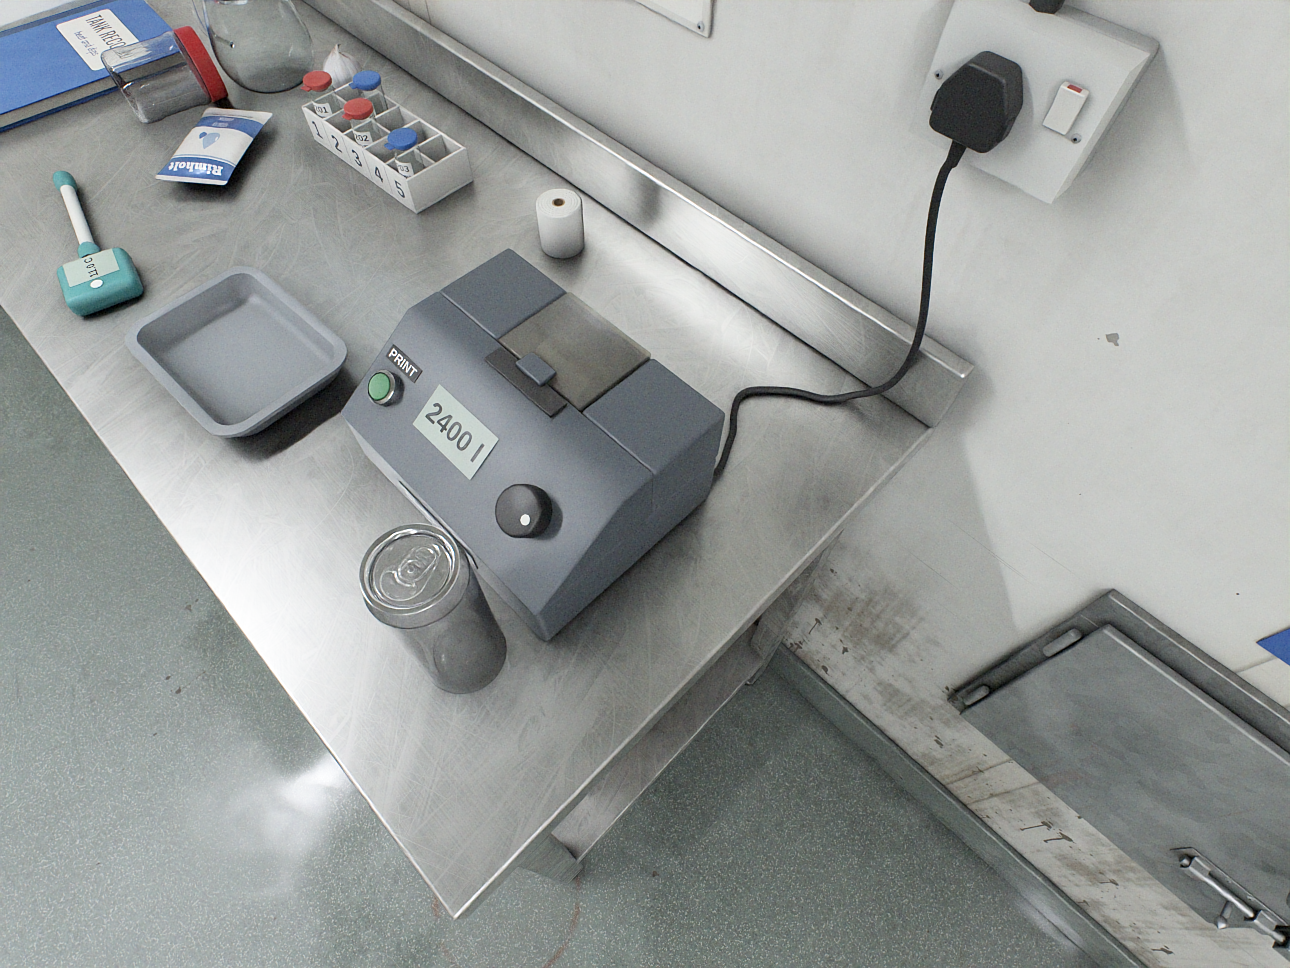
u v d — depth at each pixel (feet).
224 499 2.100
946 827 4.340
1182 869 2.677
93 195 2.808
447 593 1.353
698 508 2.098
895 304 2.197
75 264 2.492
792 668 4.559
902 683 3.697
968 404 2.232
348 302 2.519
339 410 2.273
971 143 1.496
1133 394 1.819
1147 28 1.351
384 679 1.829
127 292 2.476
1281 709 2.068
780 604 3.548
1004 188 1.734
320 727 1.766
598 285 2.573
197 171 2.800
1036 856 3.806
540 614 1.698
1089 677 2.482
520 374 1.792
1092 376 1.870
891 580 3.171
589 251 2.665
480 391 1.803
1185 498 1.892
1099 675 2.438
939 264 1.996
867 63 1.789
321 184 2.855
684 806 4.389
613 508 1.627
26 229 2.702
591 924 4.064
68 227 2.710
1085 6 1.399
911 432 2.247
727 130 2.255
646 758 3.910
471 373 1.819
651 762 3.900
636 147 2.620
